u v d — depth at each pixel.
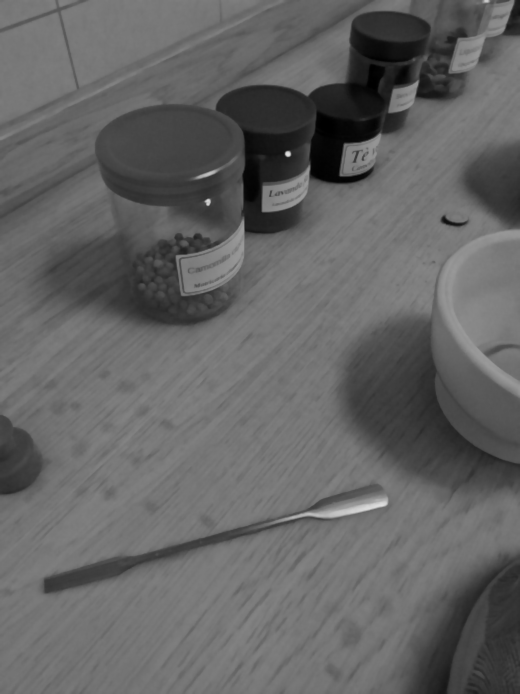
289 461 0.303
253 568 0.265
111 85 0.468
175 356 0.350
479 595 0.259
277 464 0.301
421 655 0.242
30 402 0.325
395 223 0.444
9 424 0.270
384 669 0.238
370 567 0.266
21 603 0.253
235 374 0.341
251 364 0.347
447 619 0.251
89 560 0.266
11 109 0.424
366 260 0.414
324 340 0.361
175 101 0.541
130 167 0.286
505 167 0.501
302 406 0.327
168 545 0.271
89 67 0.464
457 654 0.238
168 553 0.265
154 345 0.356
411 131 0.541
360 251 0.420
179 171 0.284
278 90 0.404
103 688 0.232
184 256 0.319
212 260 0.329
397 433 0.316
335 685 0.234
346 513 0.281
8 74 0.408
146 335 0.361
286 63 0.639
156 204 0.289
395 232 0.436
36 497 0.287
